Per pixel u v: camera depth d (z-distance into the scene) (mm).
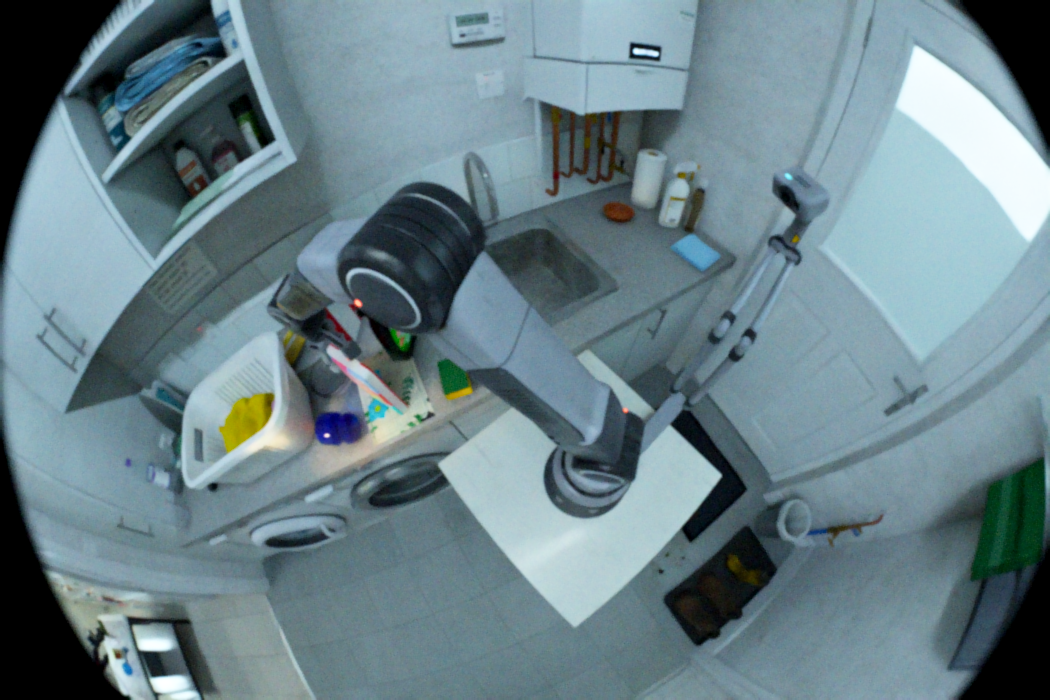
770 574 1037
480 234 193
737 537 1189
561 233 1029
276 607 926
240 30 119
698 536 1227
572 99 591
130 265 201
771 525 1056
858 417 745
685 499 664
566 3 386
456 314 182
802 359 953
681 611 986
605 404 314
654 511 656
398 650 926
